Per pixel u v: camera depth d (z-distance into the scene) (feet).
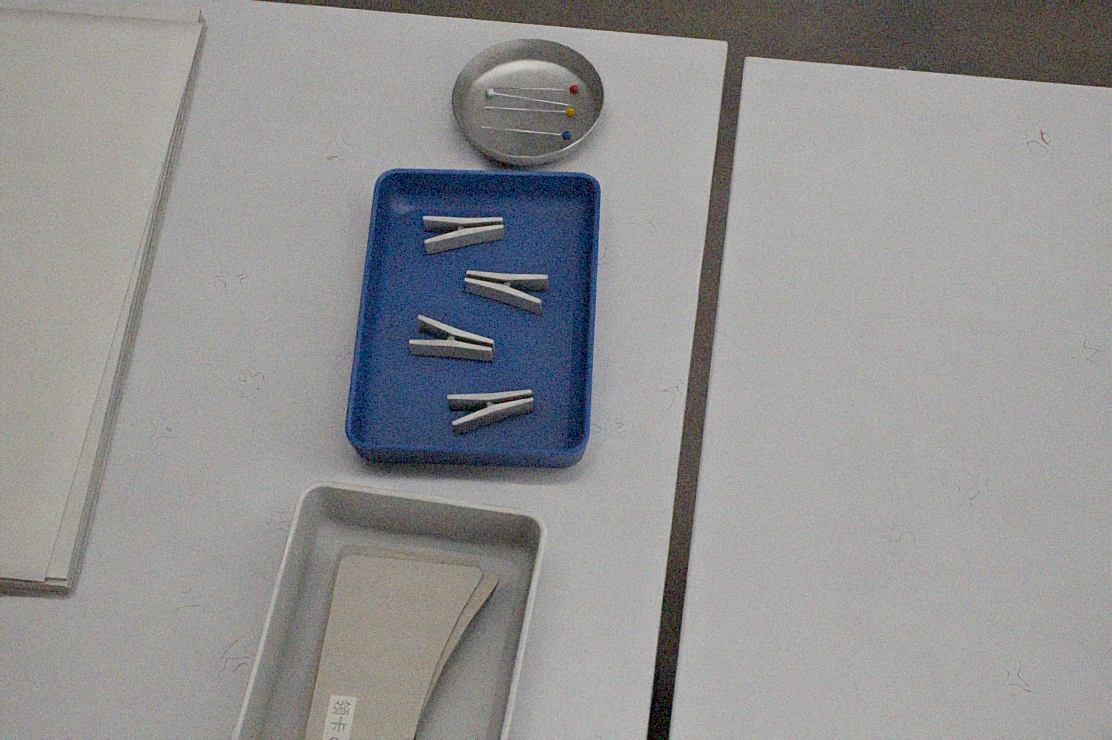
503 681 2.835
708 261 6.791
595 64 3.474
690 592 2.919
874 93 3.416
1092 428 3.044
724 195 6.940
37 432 3.055
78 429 3.056
